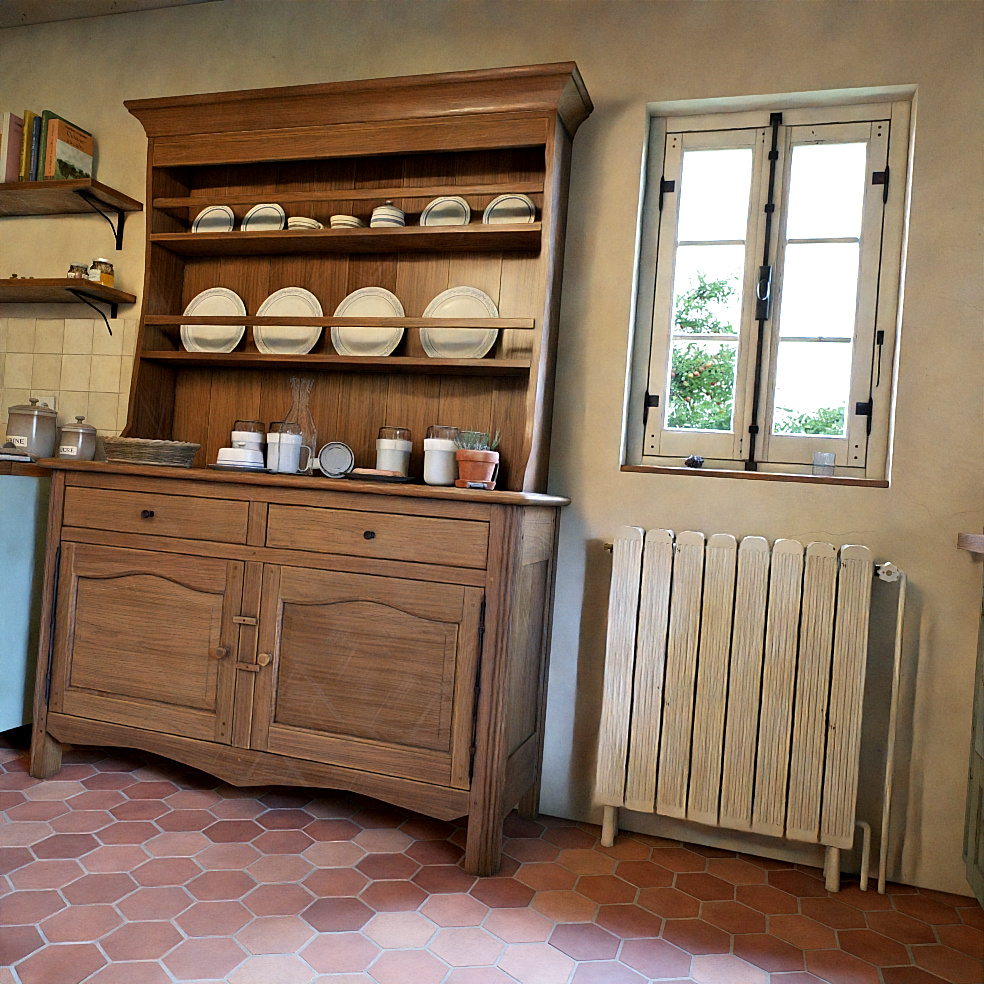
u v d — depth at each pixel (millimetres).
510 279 2468
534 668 2283
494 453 2108
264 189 2732
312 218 2676
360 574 2111
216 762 2223
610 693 2225
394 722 2075
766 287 2287
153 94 2898
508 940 1720
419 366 2396
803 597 2086
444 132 2343
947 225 2136
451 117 2338
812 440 2307
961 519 2109
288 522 2177
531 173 2457
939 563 2121
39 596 2577
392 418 2572
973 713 2053
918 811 2121
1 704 2473
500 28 2518
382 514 2098
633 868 2100
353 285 2624
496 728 1998
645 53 2383
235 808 2292
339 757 2115
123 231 2922
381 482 2092
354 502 2121
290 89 2434
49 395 2989
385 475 2115
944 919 1950
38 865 1889
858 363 2276
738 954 1730
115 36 2955
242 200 2555
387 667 2085
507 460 2456
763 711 2107
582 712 2388
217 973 1534
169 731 2271
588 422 2405
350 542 2121
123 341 2897
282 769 2163
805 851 2199
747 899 1978
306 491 2163
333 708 2127
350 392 2618
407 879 1955
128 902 1759
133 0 2862
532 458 2255
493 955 1660
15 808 2188
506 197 2471
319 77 2702
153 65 2902
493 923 1783
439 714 2040
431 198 2552
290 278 2694
